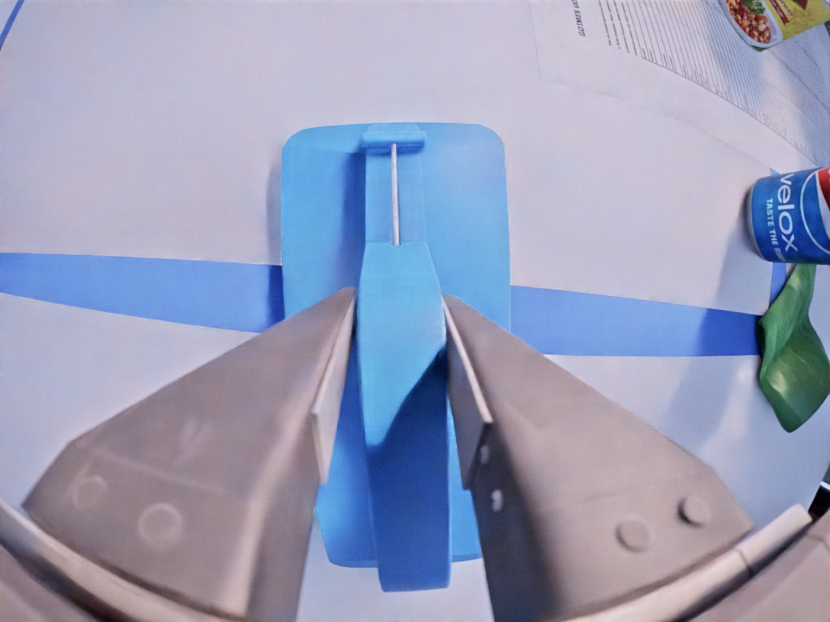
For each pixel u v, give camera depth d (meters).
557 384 0.054
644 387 0.163
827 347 0.190
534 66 0.139
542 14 0.134
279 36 0.127
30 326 0.128
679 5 0.137
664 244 0.154
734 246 0.159
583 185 0.147
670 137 0.148
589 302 0.153
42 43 0.099
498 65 0.138
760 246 0.148
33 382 0.132
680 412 0.168
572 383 0.055
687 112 0.147
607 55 0.139
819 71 0.155
